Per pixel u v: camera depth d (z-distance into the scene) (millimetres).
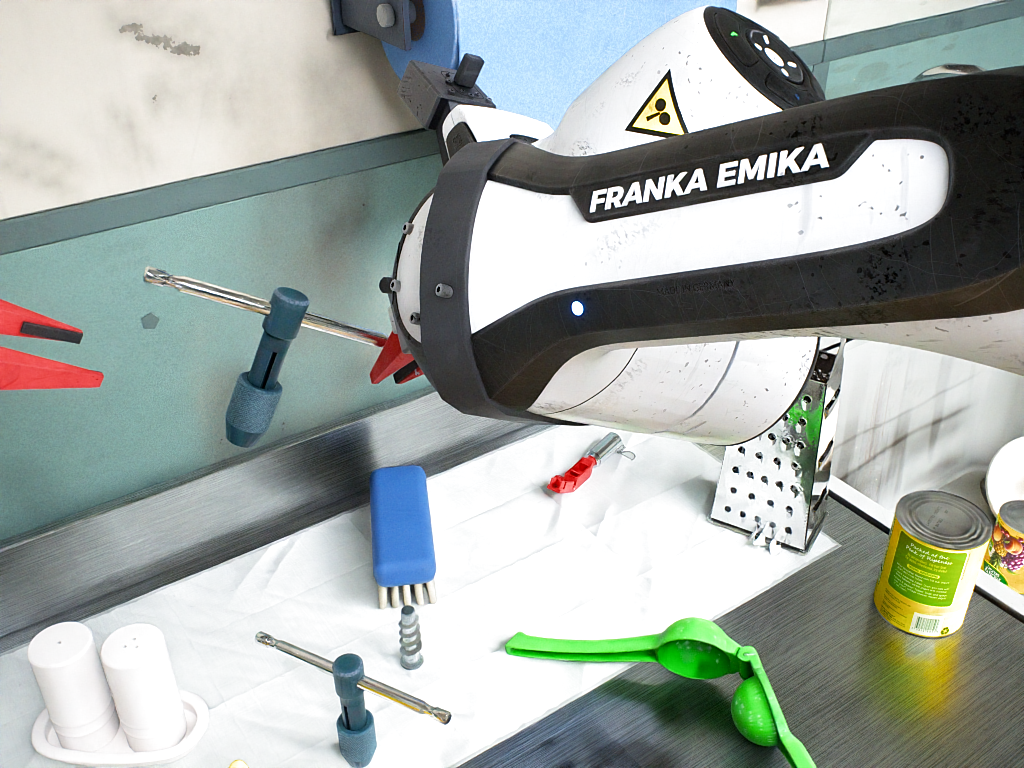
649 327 302
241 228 854
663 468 1071
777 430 913
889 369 1351
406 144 908
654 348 369
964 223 235
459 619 890
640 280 300
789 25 1124
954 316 247
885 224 250
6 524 851
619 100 428
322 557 958
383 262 952
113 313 823
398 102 888
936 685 826
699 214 289
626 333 311
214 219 837
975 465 1594
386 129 893
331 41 828
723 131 291
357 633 876
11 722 799
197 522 939
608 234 312
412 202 941
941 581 834
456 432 1079
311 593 918
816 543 970
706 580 929
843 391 1307
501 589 921
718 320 285
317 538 981
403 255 379
